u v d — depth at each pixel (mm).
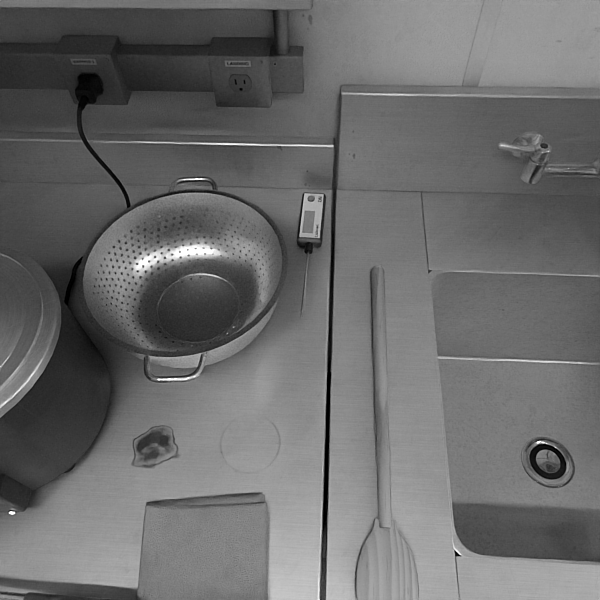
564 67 777
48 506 677
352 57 783
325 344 797
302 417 735
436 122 838
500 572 625
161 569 621
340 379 765
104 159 941
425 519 659
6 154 944
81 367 642
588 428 1014
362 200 955
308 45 771
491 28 734
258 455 707
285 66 768
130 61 775
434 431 720
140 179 977
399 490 679
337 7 724
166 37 773
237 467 699
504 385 1066
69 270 883
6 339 556
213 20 748
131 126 910
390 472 691
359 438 717
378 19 734
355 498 674
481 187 946
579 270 860
